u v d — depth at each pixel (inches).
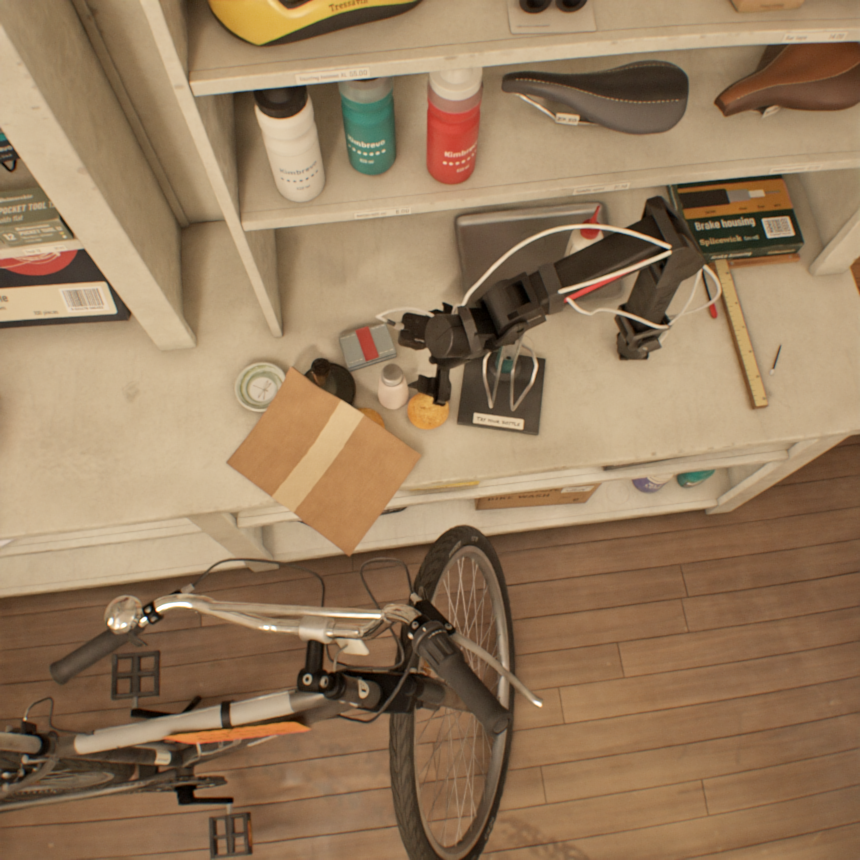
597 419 56.53
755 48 49.57
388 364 53.34
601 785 77.59
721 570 84.81
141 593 83.89
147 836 75.81
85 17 42.42
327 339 58.67
